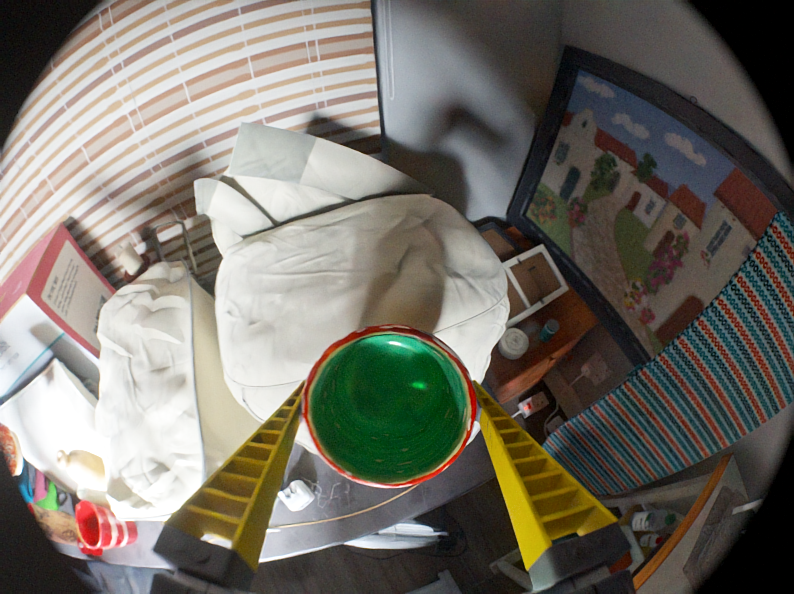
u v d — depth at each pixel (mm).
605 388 882
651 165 450
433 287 274
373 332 136
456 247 314
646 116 406
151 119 320
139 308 333
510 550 815
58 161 237
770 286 195
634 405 525
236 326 257
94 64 173
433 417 186
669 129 367
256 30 301
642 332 588
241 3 249
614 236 615
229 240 371
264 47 332
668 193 433
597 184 614
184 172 430
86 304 356
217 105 371
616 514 809
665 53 270
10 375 206
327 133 510
